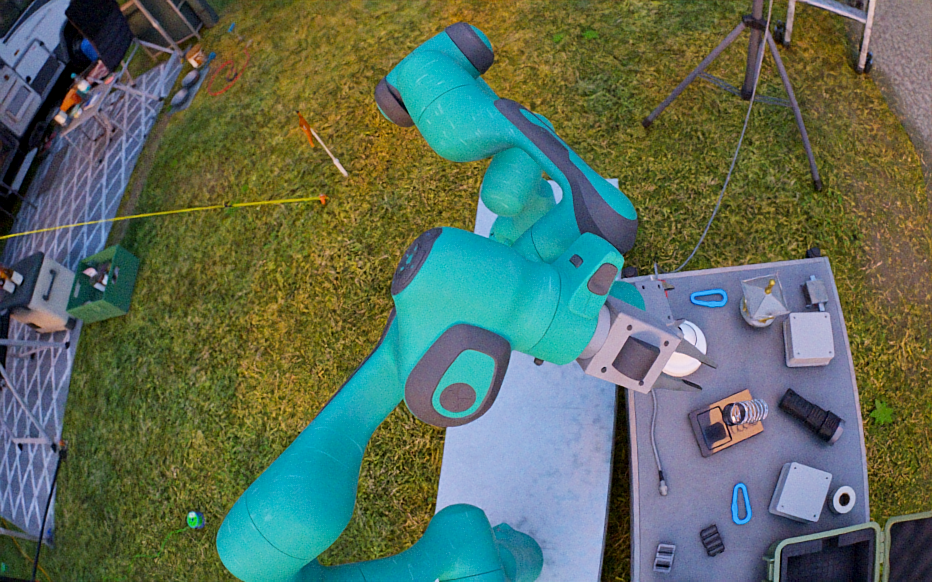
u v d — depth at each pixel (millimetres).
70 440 2189
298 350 1957
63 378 2398
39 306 2272
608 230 575
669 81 1997
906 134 1564
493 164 1047
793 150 1704
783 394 873
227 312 2134
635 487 894
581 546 1043
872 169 1566
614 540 1378
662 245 1711
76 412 2239
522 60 2275
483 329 446
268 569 479
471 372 444
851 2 1858
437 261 424
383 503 1619
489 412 1233
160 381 2123
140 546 1796
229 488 1796
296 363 1936
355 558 1561
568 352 477
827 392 842
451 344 437
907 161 1523
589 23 2252
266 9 3367
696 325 983
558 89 2135
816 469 753
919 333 1287
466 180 2056
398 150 2226
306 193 2299
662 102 1802
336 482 511
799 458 813
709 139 1829
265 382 1943
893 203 1486
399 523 1574
